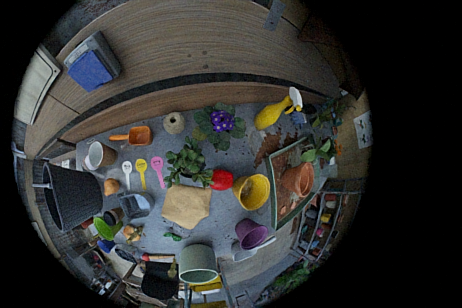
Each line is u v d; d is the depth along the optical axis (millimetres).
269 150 386
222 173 306
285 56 166
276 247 776
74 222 112
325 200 467
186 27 121
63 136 258
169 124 339
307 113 448
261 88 320
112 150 345
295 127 416
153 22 94
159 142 394
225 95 355
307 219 704
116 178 356
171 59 199
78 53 55
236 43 163
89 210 216
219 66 244
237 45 169
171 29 120
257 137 400
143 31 107
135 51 147
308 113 448
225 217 324
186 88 290
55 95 95
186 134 402
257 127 394
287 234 834
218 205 338
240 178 326
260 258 743
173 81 397
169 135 401
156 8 65
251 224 252
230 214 327
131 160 376
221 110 300
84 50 60
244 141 395
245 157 381
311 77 213
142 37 120
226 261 811
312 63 133
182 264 171
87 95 191
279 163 365
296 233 787
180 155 258
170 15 87
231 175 309
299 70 204
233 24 111
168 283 328
